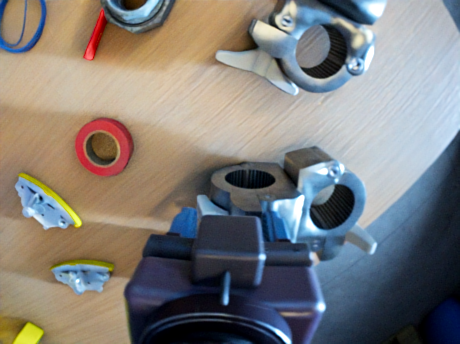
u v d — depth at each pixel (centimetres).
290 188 22.9
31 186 37.0
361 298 111.2
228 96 30.2
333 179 22.2
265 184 27.5
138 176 34.1
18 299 44.3
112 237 36.5
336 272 112.7
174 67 30.9
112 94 33.0
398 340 100.4
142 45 31.3
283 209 21.1
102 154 34.6
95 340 42.0
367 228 105.9
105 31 31.9
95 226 36.8
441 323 81.9
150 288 11.6
